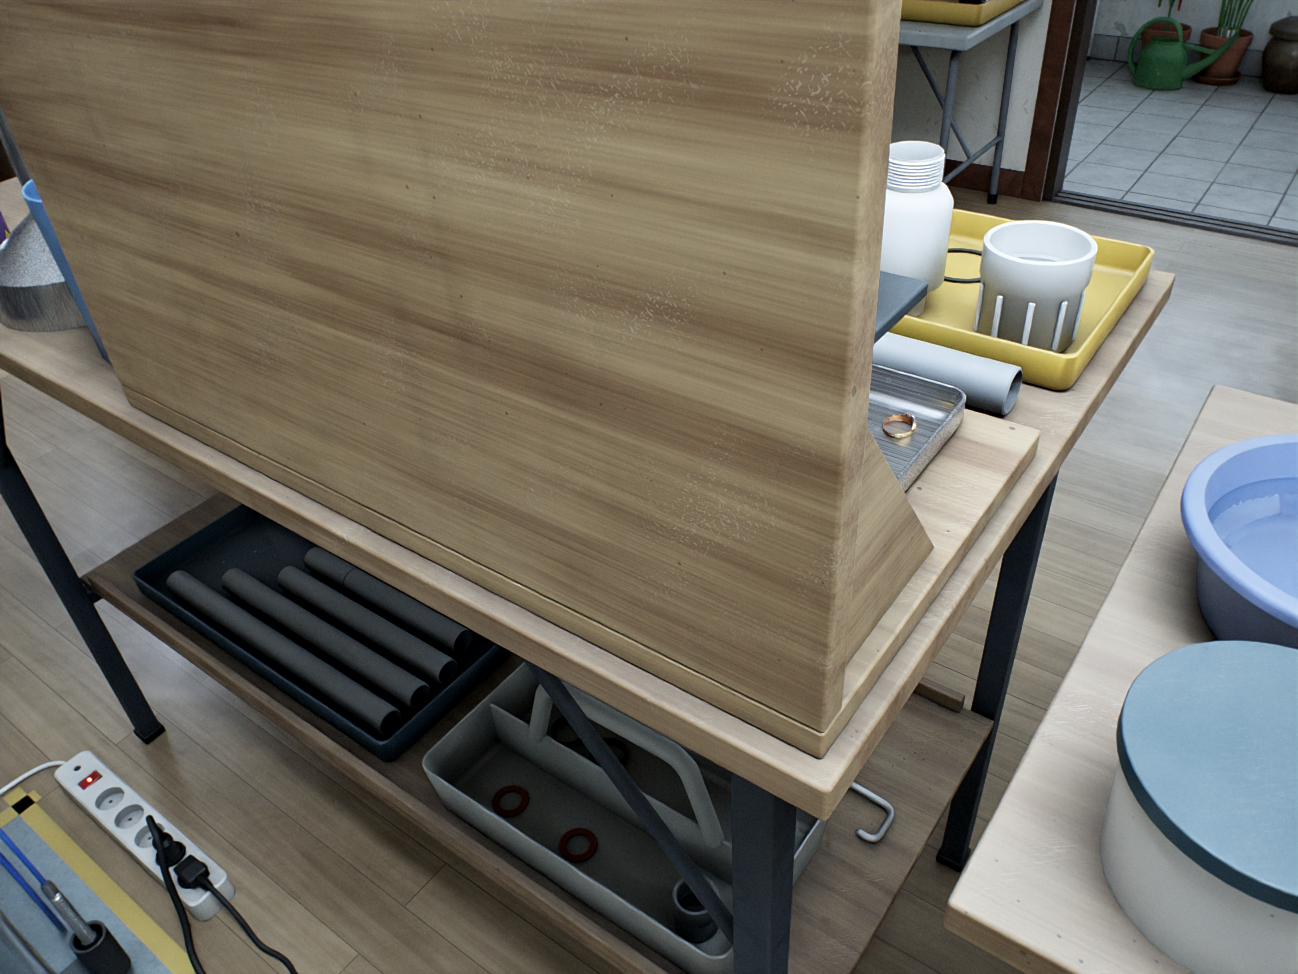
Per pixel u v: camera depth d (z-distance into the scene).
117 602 1.276
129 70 0.470
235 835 1.343
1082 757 0.513
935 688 1.068
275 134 0.425
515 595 0.510
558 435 0.416
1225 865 0.368
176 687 1.570
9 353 0.785
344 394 0.508
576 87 0.314
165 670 1.602
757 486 0.360
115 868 1.311
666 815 0.920
